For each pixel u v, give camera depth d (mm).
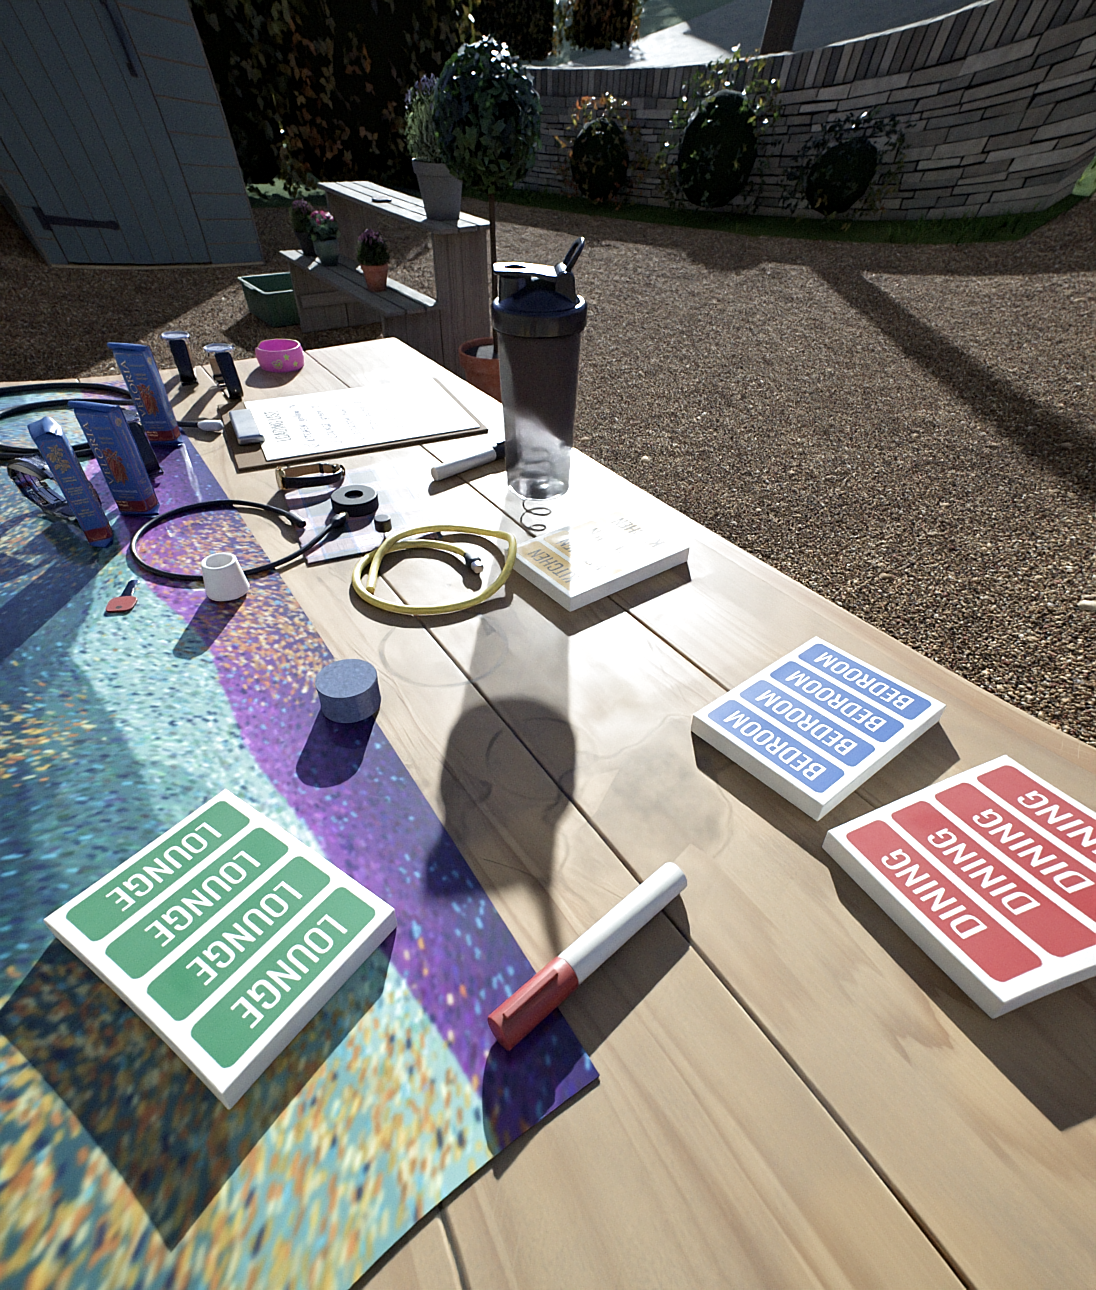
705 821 460
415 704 546
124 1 4525
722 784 484
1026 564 2118
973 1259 313
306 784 484
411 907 412
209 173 4912
